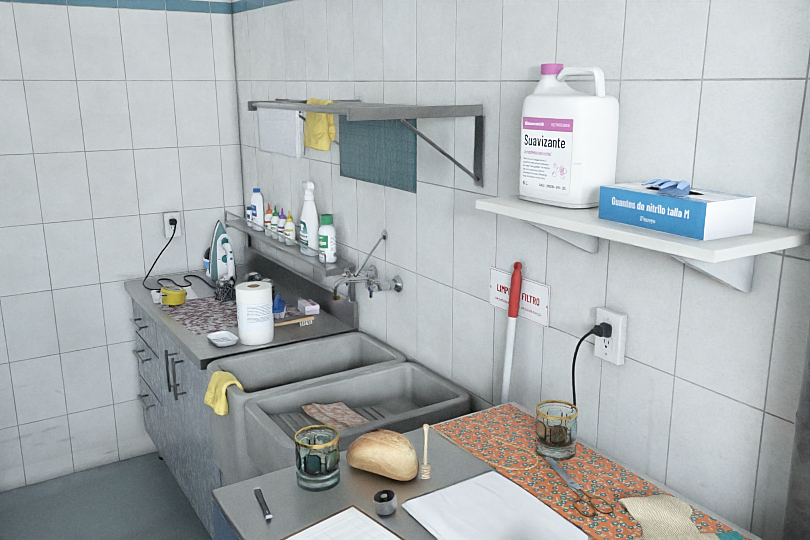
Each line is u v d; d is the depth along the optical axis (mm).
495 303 2036
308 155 2960
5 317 3232
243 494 1376
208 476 2685
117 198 3370
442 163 2169
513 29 1831
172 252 3552
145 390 3483
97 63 3213
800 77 1249
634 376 1647
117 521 3141
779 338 1342
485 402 2147
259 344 2606
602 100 1457
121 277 3452
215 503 1377
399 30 2269
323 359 2660
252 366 2516
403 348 2516
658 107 1496
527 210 1483
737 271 1339
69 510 3226
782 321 1333
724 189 1395
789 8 1249
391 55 2328
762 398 1388
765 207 1331
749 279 1364
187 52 3399
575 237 1639
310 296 3080
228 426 2290
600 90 1457
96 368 3479
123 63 3267
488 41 1918
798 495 1236
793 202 1286
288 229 3049
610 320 1657
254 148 3460
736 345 1419
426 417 2080
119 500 3296
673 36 1445
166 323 2844
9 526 3120
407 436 1593
